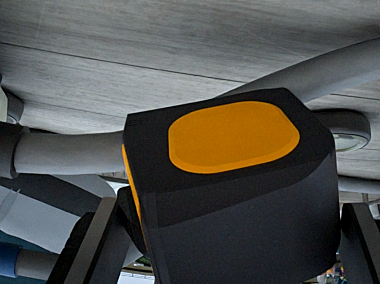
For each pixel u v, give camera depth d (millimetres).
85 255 92
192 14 158
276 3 145
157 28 170
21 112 280
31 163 145
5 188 1282
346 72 147
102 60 205
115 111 281
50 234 1378
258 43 173
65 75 230
